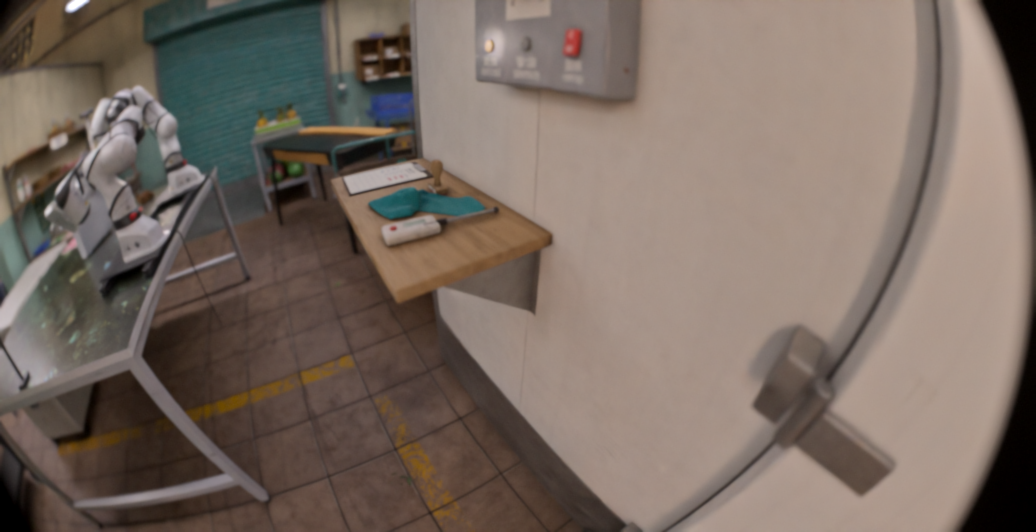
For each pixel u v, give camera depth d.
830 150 0.209
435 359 1.574
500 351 0.993
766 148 0.274
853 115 0.175
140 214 0.699
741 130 0.293
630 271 0.498
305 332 1.681
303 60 3.354
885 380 0.135
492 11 0.473
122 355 0.418
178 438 0.950
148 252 0.702
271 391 1.316
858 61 0.148
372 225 0.662
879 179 0.166
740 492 0.290
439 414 1.309
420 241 0.606
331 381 1.417
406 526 0.883
